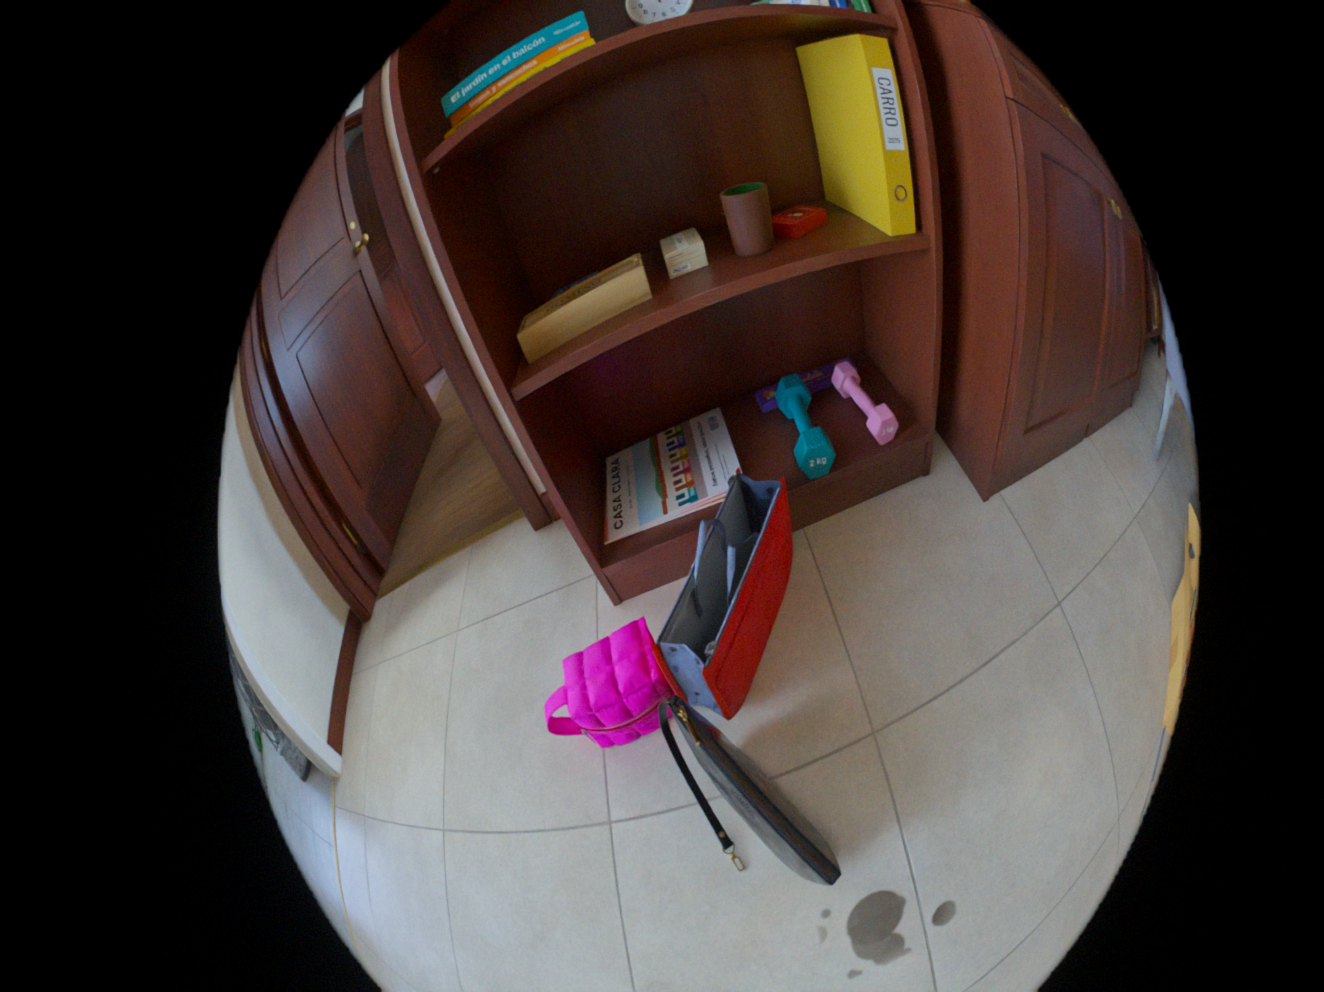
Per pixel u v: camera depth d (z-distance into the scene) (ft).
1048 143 0.772
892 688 1.957
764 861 1.665
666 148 1.918
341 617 3.235
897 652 2.054
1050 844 1.086
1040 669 1.651
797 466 2.538
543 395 2.178
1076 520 1.990
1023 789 1.360
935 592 2.161
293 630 2.260
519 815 2.046
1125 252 1.003
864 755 1.818
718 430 2.846
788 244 1.814
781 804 1.394
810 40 1.494
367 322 3.824
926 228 1.625
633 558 2.513
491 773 2.241
